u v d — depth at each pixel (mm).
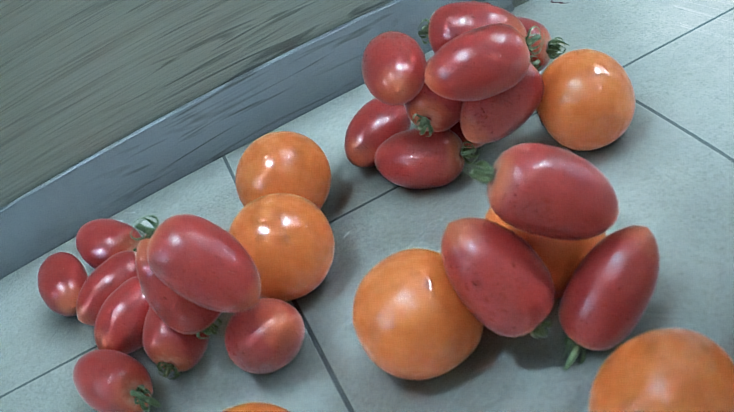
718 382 327
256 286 472
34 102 718
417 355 440
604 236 467
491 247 418
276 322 480
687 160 558
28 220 760
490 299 418
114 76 738
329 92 823
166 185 803
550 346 469
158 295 501
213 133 797
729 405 325
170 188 798
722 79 623
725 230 488
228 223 705
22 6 671
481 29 539
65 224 779
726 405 324
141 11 719
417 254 463
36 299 718
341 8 794
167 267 457
